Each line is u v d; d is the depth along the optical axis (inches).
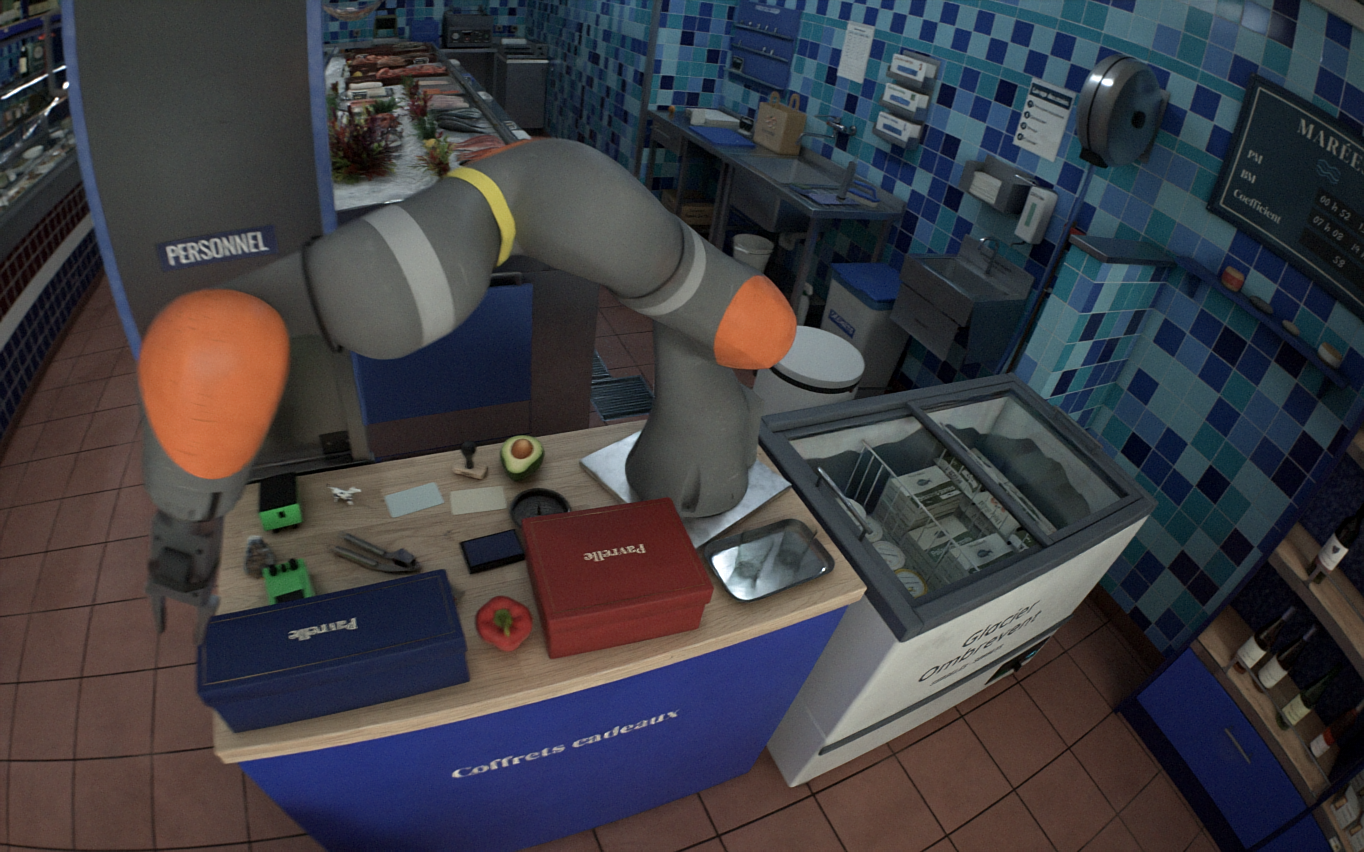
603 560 37.11
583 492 47.36
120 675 58.90
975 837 58.99
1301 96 44.51
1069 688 75.59
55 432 87.31
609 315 139.17
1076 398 78.27
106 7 21.25
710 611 40.30
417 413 88.83
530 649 36.45
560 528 38.62
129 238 30.05
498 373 90.32
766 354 37.77
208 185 30.69
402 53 182.04
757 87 150.84
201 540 19.61
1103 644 81.95
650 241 24.97
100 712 54.35
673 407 42.93
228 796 52.28
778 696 51.49
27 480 77.54
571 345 95.43
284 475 42.52
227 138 29.57
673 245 27.35
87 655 59.27
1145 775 64.04
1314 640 51.97
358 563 39.30
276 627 29.38
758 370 86.22
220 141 29.48
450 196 22.31
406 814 40.65
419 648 30.17
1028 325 93.35
